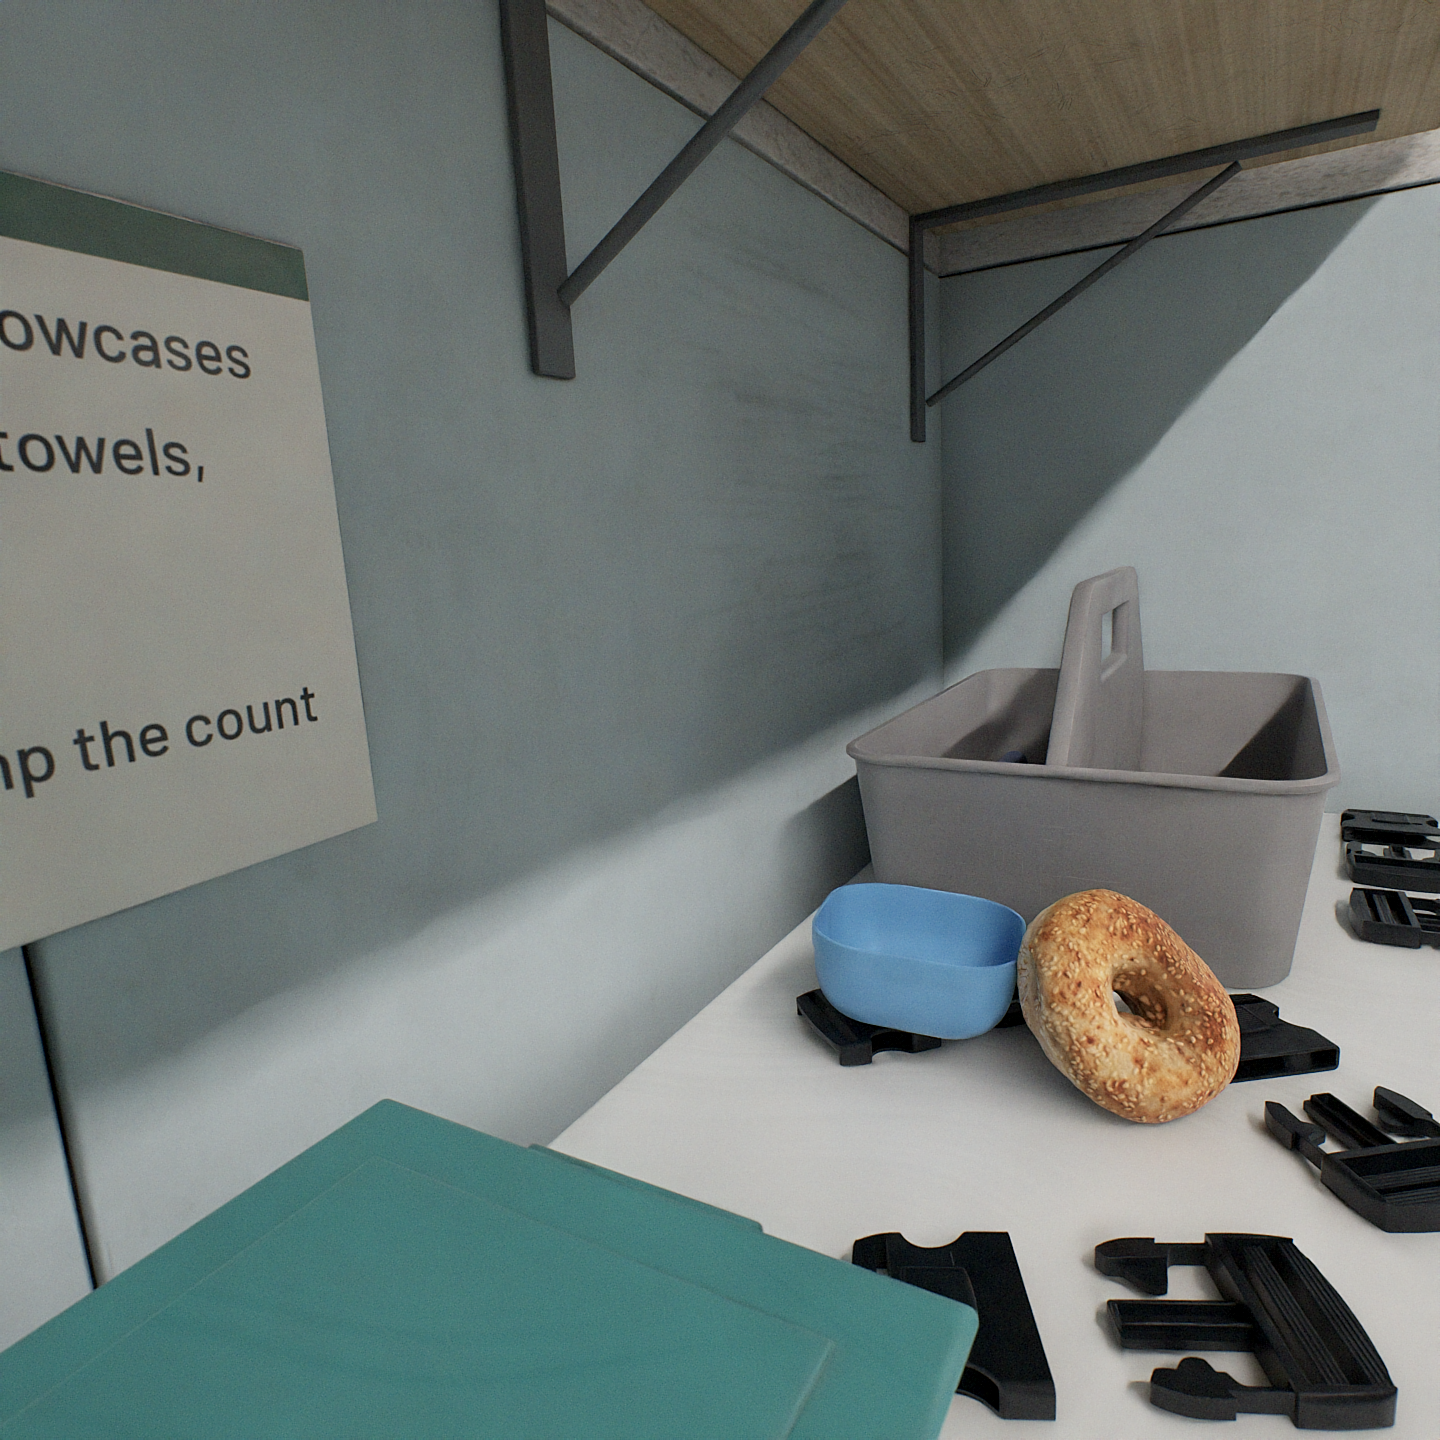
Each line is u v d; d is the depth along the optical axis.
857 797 0.748
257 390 0.289
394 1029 0.353
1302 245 0.727
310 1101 0.323
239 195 0.286
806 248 0.620
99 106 0.251
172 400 0.267
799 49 0.330
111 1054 0.266
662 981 0.513
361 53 0.320
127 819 0.262
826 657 0.682
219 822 0.286
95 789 0.255
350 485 0.325
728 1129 0.403
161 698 0.269
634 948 0.488
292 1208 0.248
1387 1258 0.316
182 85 0.270
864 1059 0.443
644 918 0.495
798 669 0.642
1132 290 0.789
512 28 0.372
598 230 0.434
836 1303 0.208
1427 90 0.596
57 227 0.241
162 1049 0.278
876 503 0.752
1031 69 0.538
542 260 0.394
